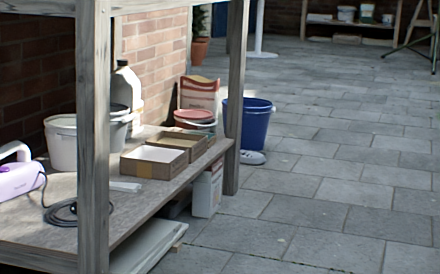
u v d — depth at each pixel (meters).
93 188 1.410
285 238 2.205
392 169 3.025
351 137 3.561
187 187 2.538
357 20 8.220
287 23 8.570
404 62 6.566
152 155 2.065
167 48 3.247
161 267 1.956
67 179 1.978
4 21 1.956
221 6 7.816
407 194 2.697
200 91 3.385
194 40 6.071
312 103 4.402
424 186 2.806
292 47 7.354
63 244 1.533
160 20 3.116
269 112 3.152
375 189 2.737
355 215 2.440
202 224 2.290
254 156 2.998
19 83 2.069
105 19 1.358
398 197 2.656
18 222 1.646
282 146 3.324
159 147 2.157
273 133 3.569
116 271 1.755
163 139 2.327
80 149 1.397
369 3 7.860
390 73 5.829
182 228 2.147
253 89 4.793
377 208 2.528
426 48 7.856
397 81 5.429
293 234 2.249
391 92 4.926
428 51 7.565
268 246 2.136
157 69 3.156
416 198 2.654
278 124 3.776
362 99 4.611
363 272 1.985
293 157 3.143
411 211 2.508
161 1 1.650
